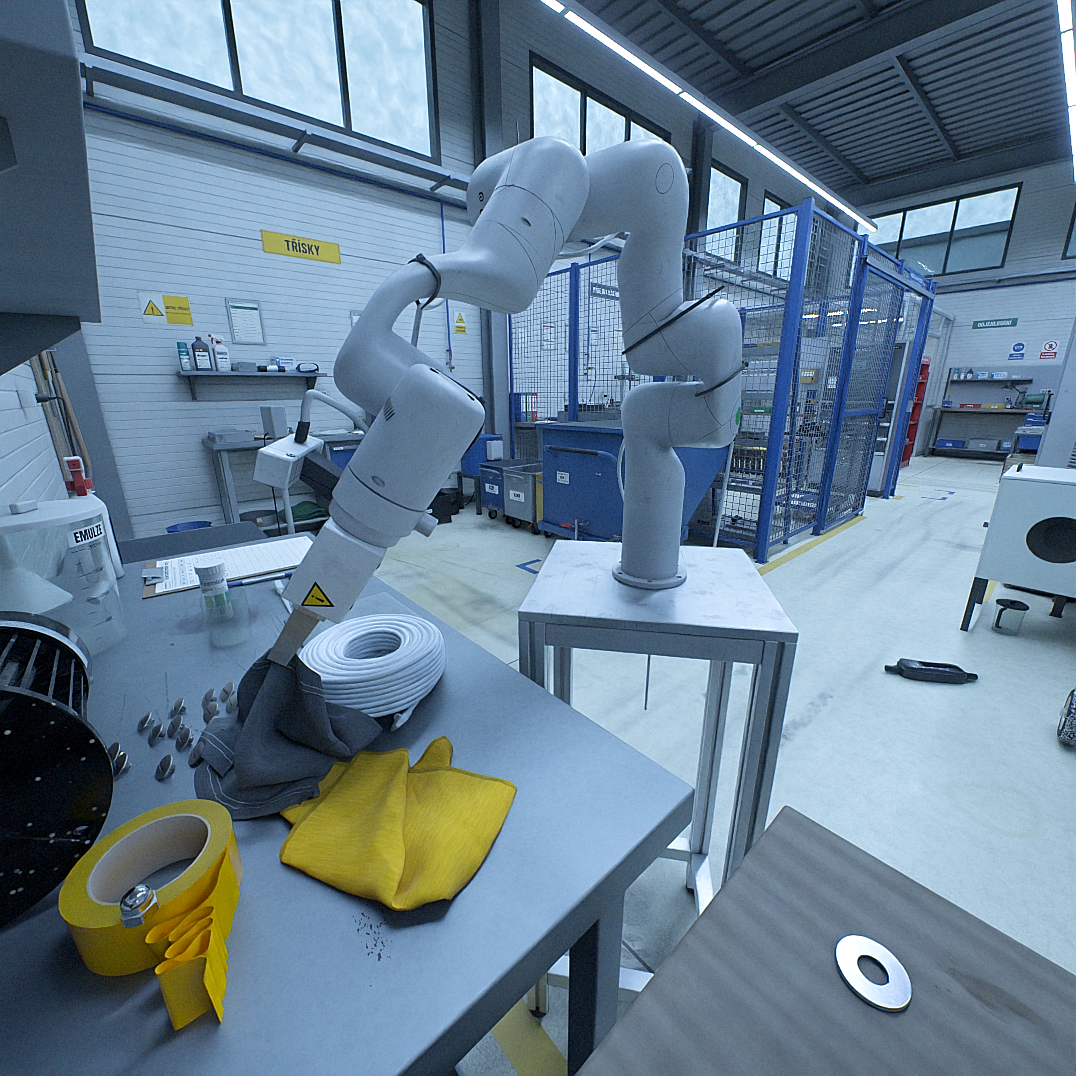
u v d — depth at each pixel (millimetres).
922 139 7665
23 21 182
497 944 304
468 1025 275
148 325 3327
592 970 467
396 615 637
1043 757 1599
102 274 3120
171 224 3291
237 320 3658
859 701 1907
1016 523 2226
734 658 645
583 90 5316
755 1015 236
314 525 4371
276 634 702
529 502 4029
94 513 625
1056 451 2691
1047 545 2162
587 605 699
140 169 3130
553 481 3156
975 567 3338
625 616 664
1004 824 1353
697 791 1096
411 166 3992
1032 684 2000
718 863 1255
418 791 415
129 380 3323
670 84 4238
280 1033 260
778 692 645
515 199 442
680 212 551
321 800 408
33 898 318
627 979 887
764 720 661
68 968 289
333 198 3911
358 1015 268
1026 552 2219
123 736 491
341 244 4025
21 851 311
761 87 5978
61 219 367
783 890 296
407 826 372
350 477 382
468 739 487
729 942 268
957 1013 234
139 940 283
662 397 687
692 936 271
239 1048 254
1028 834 1320
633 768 447
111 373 3253
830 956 260
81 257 469
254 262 3653
